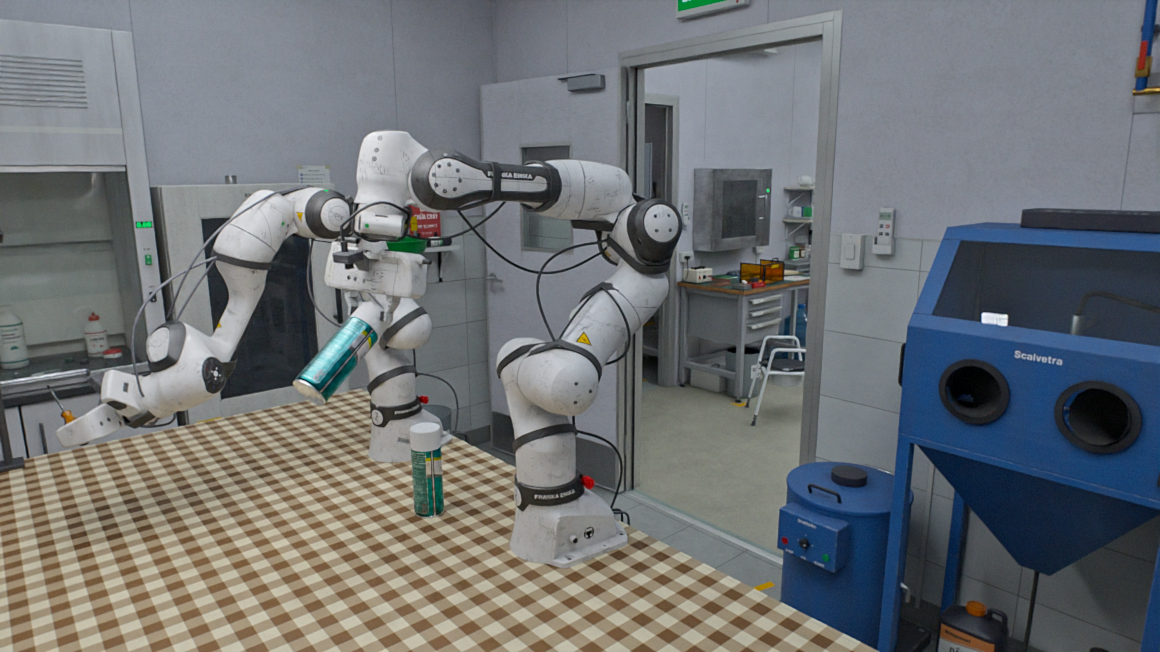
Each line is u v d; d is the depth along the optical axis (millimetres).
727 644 1036
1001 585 2231
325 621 1098
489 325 3965
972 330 1735
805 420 2704
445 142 3772
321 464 1709
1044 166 1993
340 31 3321
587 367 1173
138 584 1199
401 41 3527
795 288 5185
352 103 3410
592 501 1308
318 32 3255
